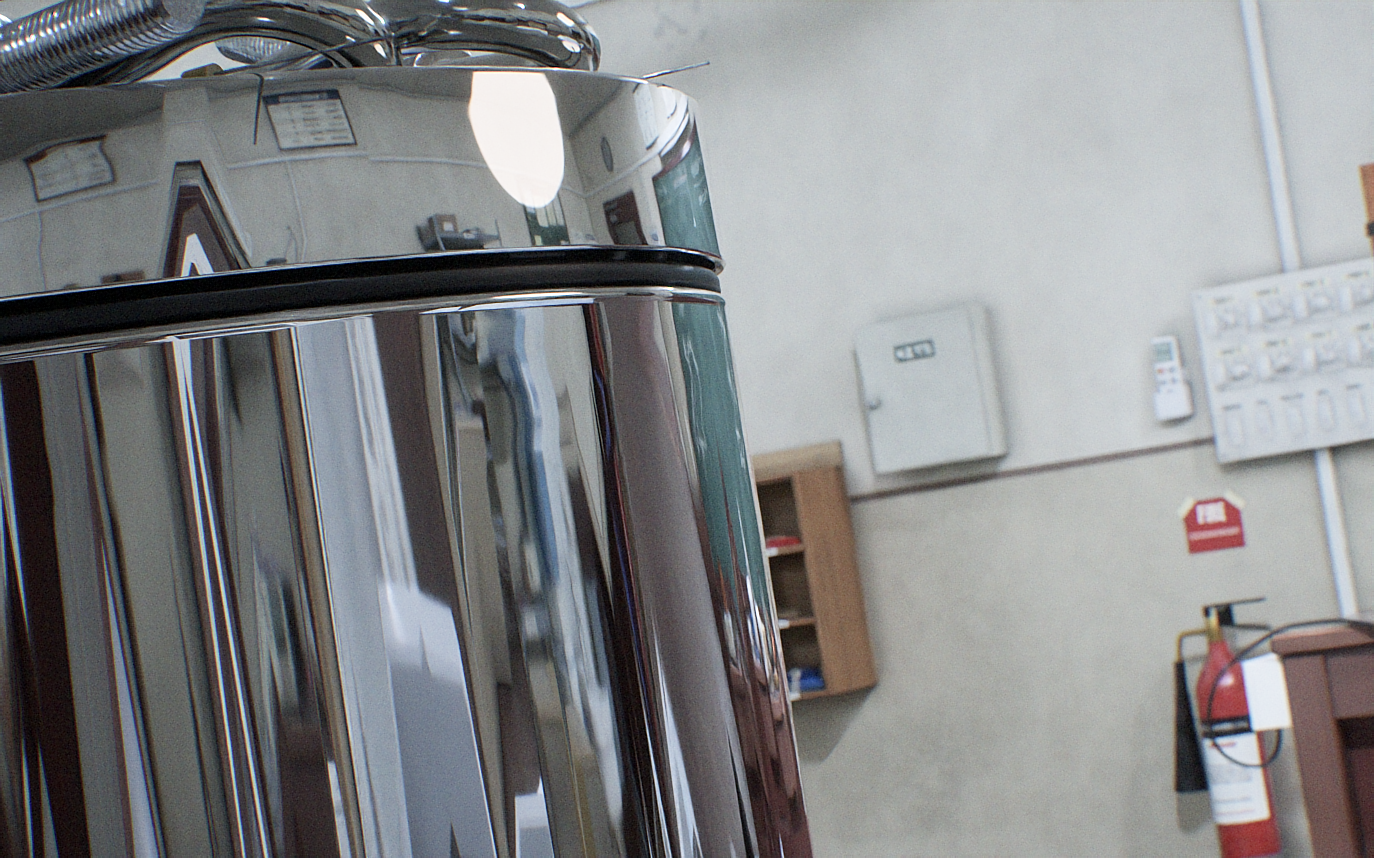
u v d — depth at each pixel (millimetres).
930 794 7039
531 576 375
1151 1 6667
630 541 389
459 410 371
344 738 357
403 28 414
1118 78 6715
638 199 401
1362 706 4448
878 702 7092
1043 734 6890
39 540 346
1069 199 6788
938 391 6872
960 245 6925
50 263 348
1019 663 6909
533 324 381
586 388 386
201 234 354
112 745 347
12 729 344
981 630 6952
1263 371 6535
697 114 431
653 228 403
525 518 375
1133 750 6784
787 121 7127
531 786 371
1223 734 6538
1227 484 6641
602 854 377
